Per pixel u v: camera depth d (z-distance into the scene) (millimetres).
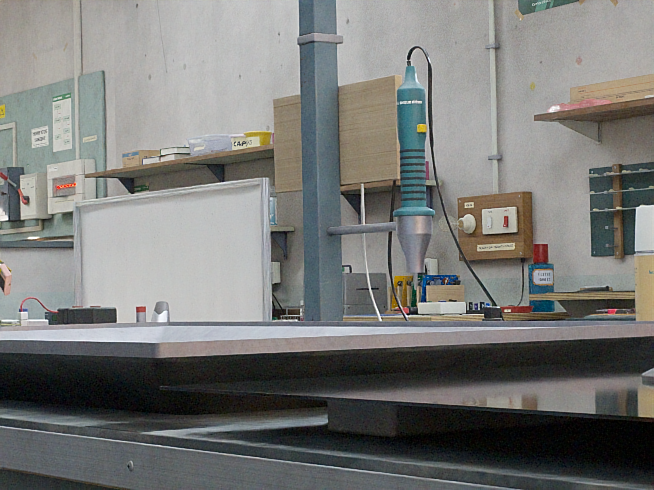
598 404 795
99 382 1247
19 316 2515
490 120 5757
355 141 2326
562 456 852
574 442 930
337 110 2356
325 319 2331
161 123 7639
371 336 1206
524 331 1290
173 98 7549
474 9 5827
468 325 1706
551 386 955
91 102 8166
